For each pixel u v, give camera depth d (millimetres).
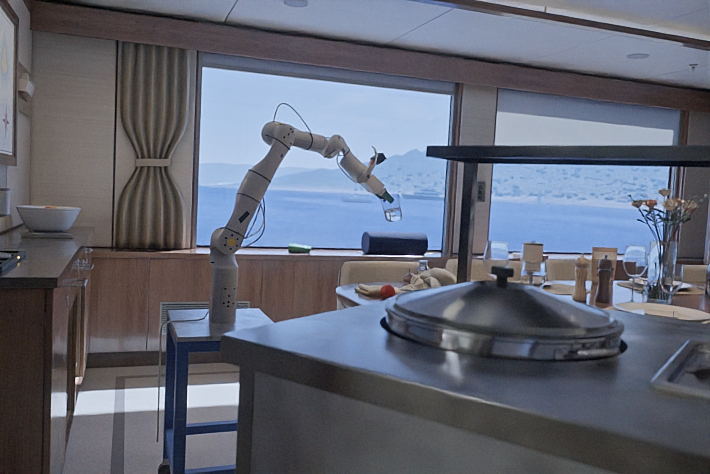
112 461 2525
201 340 1980
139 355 3838
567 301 1004
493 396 688
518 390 714
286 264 4073
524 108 4899
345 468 823
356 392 774
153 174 3921
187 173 4018
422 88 4582
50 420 1764
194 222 4109
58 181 3770
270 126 2227
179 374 1965
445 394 703
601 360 872
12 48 2958
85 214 3835
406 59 4367
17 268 1855
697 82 5082
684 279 3486
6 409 1721
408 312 956
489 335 859
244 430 930
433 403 712
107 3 3684
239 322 2209
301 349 847
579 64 4649
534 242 2333
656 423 629
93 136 3815
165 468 2376
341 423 825
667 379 771
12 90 2986
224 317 2173
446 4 3138
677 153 1021
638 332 1080
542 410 650
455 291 1009
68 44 3728
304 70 4288
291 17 3780
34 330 1729
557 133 5021
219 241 2136
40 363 1741
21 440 1740
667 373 791
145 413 3066
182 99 3940
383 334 963
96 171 3836
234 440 2796
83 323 3171
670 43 3658
